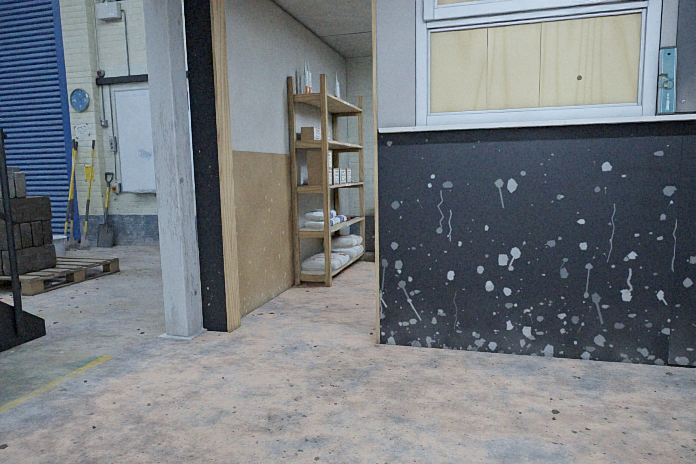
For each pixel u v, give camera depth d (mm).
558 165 2337
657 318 2307
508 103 2397
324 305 3499
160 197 2774
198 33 2749
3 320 2703
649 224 2265
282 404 2018
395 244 2601
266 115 3559
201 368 2409
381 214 2600
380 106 2528
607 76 2267
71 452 1698
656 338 2319
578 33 2276
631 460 1586
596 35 2257
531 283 2440
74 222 6756
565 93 2323
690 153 2185
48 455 1683
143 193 6524
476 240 2485
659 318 2304
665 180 2225
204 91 2785
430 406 1975
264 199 3535
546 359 2434
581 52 2283
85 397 2119
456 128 2381
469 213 2477
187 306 2838
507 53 2369
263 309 3428
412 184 2535
